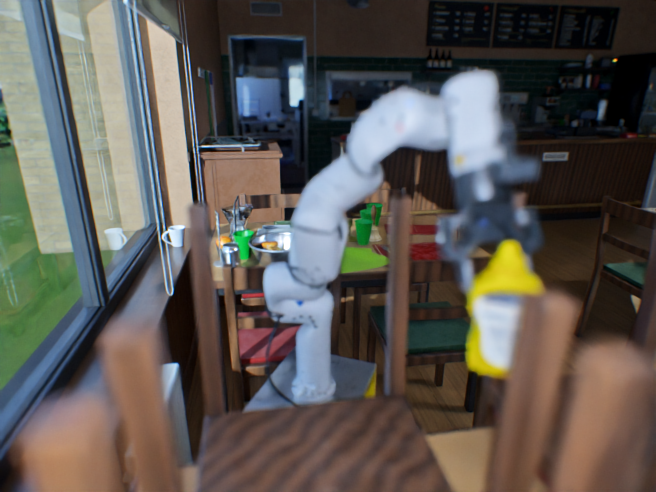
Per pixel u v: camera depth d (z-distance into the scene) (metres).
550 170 4.683
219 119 5.054
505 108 6.563
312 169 6.596
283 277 1.041
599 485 0.313
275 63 12.369
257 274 1.374
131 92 2.274
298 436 0.750
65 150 1.338
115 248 4.033
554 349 0.385
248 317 1.451
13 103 3.505
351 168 0.725
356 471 0.681
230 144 2.837
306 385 1.197
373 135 0.636
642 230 4.596
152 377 0.329
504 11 6.242
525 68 6.610
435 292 3.151
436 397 2.058
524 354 0.398
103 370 1.270
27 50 3.399
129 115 2.361
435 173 4.479
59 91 1.288
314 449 0.723
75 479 0.233
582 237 4.369
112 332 0.324
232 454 0.712
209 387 0.781
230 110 6.118
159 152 2.449
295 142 8.384
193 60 3.033
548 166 4.663
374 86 13.035
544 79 6.716
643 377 0.284
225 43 5.826
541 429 0.418
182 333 2.065
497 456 0.454
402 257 0.777
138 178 2.479
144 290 1.787
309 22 5.909
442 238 0.589
